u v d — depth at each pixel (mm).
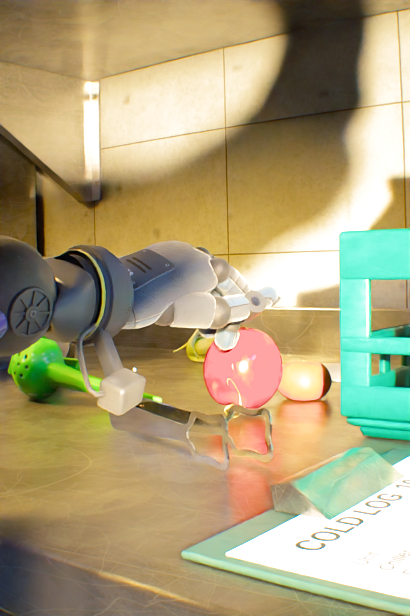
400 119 1000
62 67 1245
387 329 601
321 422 612
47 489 432
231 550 317
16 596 343
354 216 1054
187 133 1225
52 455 517
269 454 477
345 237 534
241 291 557
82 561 319
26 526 365
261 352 628
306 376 701
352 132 1046
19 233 1403
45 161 1268
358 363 536
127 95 1300
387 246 516
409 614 254
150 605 289
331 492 372
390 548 310
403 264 509
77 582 315
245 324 1138
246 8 980
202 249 545
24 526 365
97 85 1336
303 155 1097
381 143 1020
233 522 369
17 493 423
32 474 466
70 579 318
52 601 327
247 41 1131
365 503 374
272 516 363
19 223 1402
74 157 1321
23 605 340
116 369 444
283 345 1100
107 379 429
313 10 988
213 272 529
